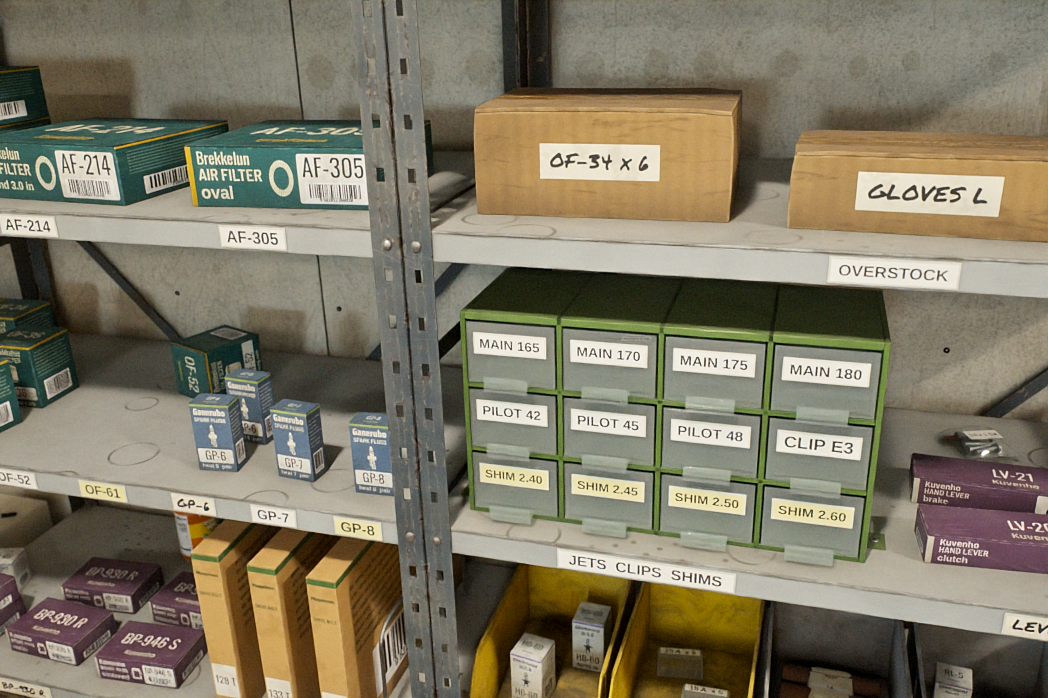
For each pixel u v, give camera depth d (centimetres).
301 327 156.8
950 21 114.0
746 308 98.5
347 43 136.9
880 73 118.2
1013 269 78.8
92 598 151.4
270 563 117.1
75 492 120.3
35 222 106.5
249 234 98.9
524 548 103.3
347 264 150.0
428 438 101.5
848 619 130.5
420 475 103.5
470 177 117.5
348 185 101.2
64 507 188.5
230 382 123.8
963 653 127.3
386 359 99.4
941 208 84.7
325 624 116.0
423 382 99.2
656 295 103.3
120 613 151.2
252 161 102.5
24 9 150.4
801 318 95.2
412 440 102.2
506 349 99.5
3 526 174.9
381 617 127.0
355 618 119.4
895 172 85.0
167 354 157.8
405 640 135.7
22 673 138.4
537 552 103.0
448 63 133.7
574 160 94.1
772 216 94.6
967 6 112.9
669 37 123.9
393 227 93.7
